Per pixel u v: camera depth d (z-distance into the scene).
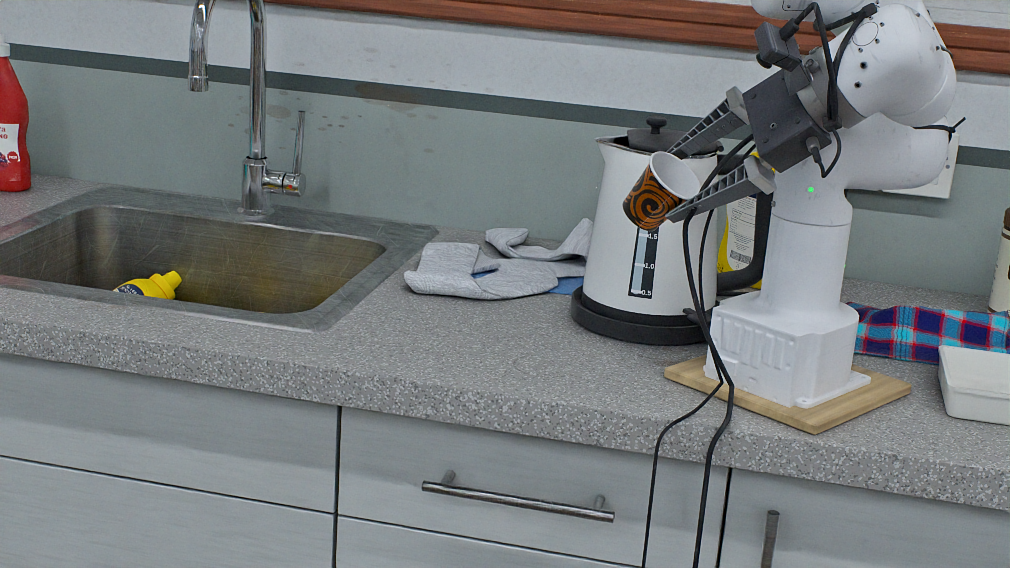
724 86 1.805
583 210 1.896
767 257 1.362
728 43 1.769
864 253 1.824
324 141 1.956
